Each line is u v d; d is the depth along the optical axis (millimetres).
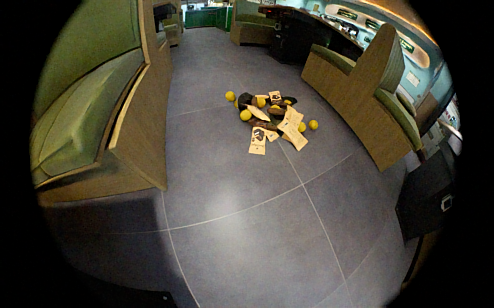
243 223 421
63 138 68
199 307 182
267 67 1269
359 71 612
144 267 234
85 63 201
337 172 593
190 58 1274
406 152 390
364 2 1466
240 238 386
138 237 303
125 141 224
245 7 1451
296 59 1510
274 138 661
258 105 776
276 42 1401
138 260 243
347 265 290
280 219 440
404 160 776
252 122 651
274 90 970
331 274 278
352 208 471
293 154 629
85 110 110
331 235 396
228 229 401
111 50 266
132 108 274
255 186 513
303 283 270
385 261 223
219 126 677
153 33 405
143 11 226
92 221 242
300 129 680
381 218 416
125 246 257
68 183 136
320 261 327
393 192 524
